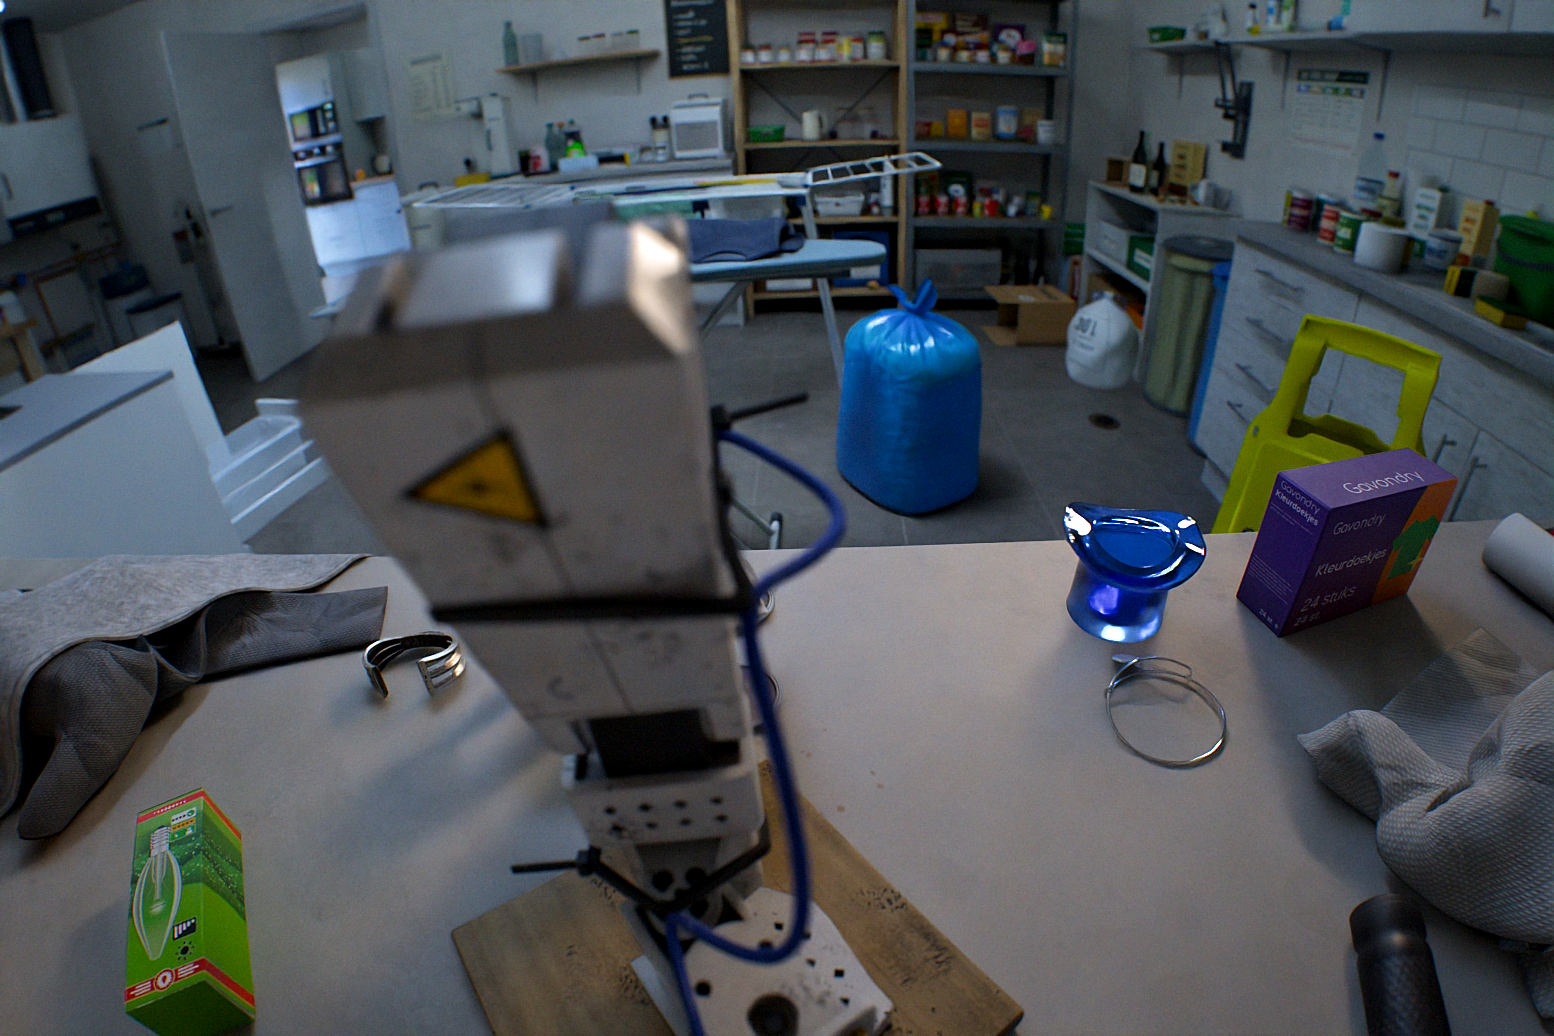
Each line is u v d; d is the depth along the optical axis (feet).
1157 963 0.784
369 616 1.377
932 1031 0.701
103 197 11.830
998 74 11.780
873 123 12.342
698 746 0.599
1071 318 11.298
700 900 0.623
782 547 6.789
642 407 0.292
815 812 0.974
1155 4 10.263
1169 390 9.106
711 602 0.396
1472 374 3.553
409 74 11.334
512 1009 0.712
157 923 0.667
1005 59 10.765
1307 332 2.744
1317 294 5.082
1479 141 4.671
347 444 0.275
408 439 0.280
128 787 0.970
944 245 13.490
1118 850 0.937
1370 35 4.912
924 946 0.794
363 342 0.256
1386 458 1.281
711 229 5.114
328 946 0.790
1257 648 1.271
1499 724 0.814
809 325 12.557
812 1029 0.514
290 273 12.530
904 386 6.518
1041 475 7.838
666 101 12.022
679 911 0.579
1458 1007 0.648
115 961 0.703
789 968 0.563
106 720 0.952
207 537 4.676
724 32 11.350
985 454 8.279
